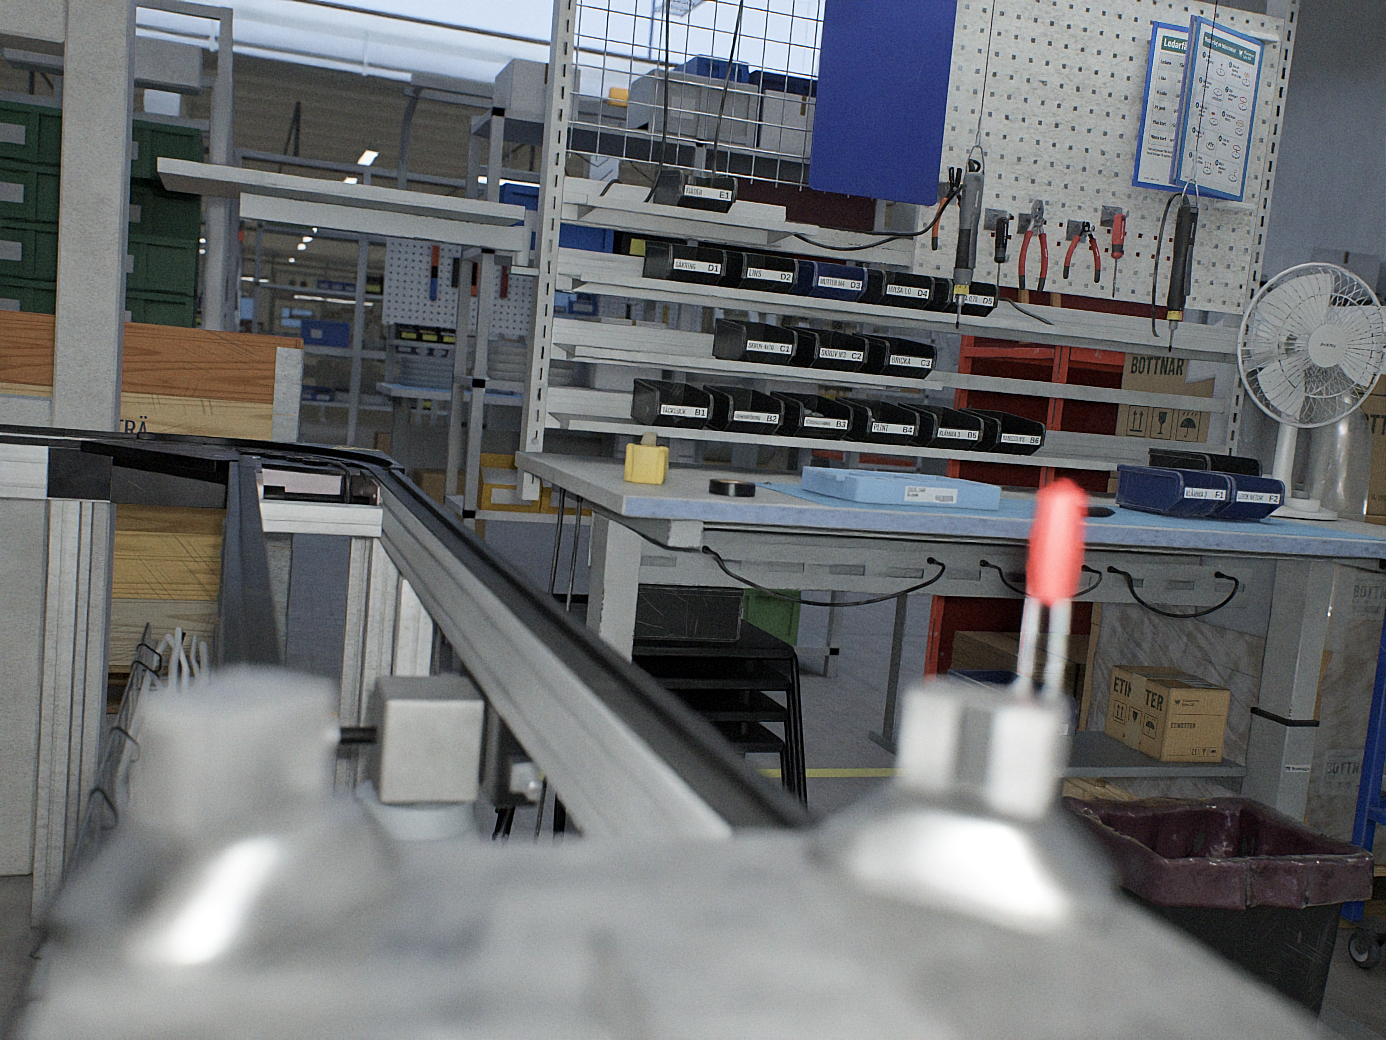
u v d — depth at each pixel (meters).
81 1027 0.337
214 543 3.948
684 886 0.464
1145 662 3.512
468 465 4.754
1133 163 2.793
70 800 2.586
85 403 2.659
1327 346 2.541
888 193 2.599
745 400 2.568
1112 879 0.488
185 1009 0.350
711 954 0.363
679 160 5.205
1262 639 3.126
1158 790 3.440
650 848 0.498
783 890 0.469
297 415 3.972
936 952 0.429
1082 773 2.587
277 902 0.386
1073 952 0.439
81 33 2.576
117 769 1.500
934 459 14.990
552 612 1.119
